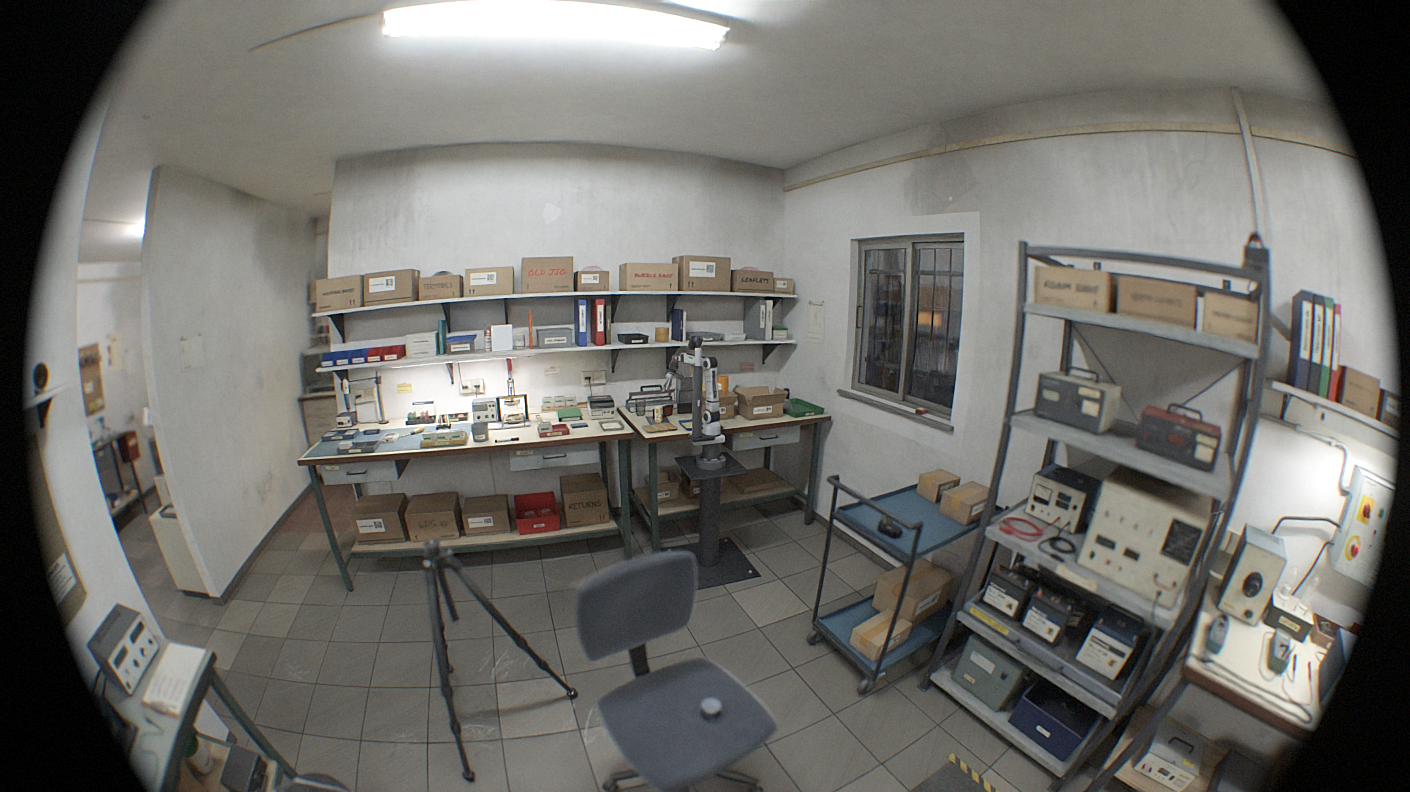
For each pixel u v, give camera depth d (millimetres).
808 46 1334
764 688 1674
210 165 1006
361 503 2179
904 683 1613
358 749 922
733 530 3115
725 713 1093
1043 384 1201
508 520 2510
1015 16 781
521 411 2735
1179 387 949
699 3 1075
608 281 2651
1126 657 793
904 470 2414
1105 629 905
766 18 1158
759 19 1168
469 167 2302
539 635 1920
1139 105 824
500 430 2332
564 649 1848
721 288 2951
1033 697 1215
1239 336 498
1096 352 1305
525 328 2720
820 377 3110
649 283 2741
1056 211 1370
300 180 1912
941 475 1913
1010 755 1051
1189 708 606
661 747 956
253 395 2066
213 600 1174
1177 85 602
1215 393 793
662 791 830
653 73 1629
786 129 2328
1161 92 698
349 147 1730
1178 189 799
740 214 3164
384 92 1278
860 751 1275
